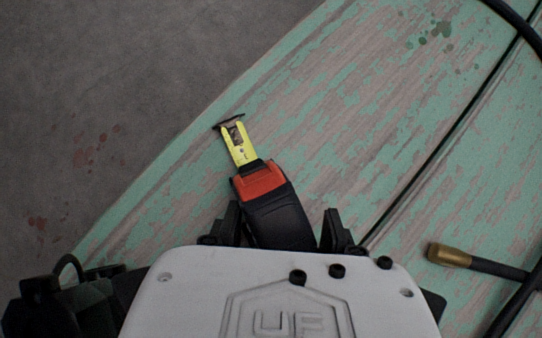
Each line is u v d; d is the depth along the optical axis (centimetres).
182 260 11.7
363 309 10.0
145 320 8.8
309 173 25.4
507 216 26.3
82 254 23.1
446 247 24.0
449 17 28.6
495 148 27.1
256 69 26.2
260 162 20.9
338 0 27.8
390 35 27.7
